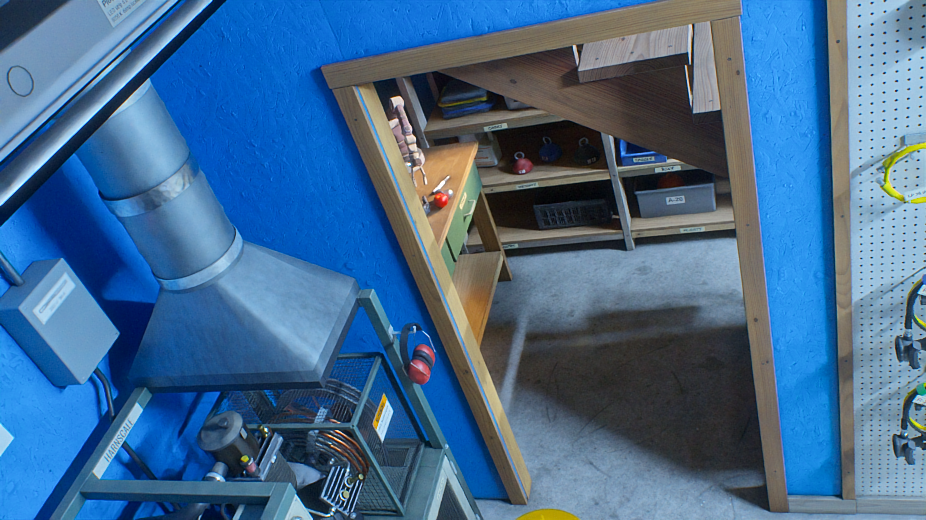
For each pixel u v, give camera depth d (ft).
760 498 10.046
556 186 15.218
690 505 10.256
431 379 9.783
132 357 8.536
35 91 2.010
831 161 6.669
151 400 8.740
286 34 7.118
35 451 7.343
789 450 9.151
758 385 8.520
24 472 7.219
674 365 12.050
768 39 6.185
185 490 6.791
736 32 6.149
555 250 14.956
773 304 7.845
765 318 7.908
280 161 8.084
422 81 15.089
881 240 7.127
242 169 8.268
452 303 9.033
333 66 7.155
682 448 10.924
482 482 10.965
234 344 7.386
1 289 7.157
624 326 12.962
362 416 9.045
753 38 6.206
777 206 7.124
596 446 11.365
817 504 9.566
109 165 6.484
